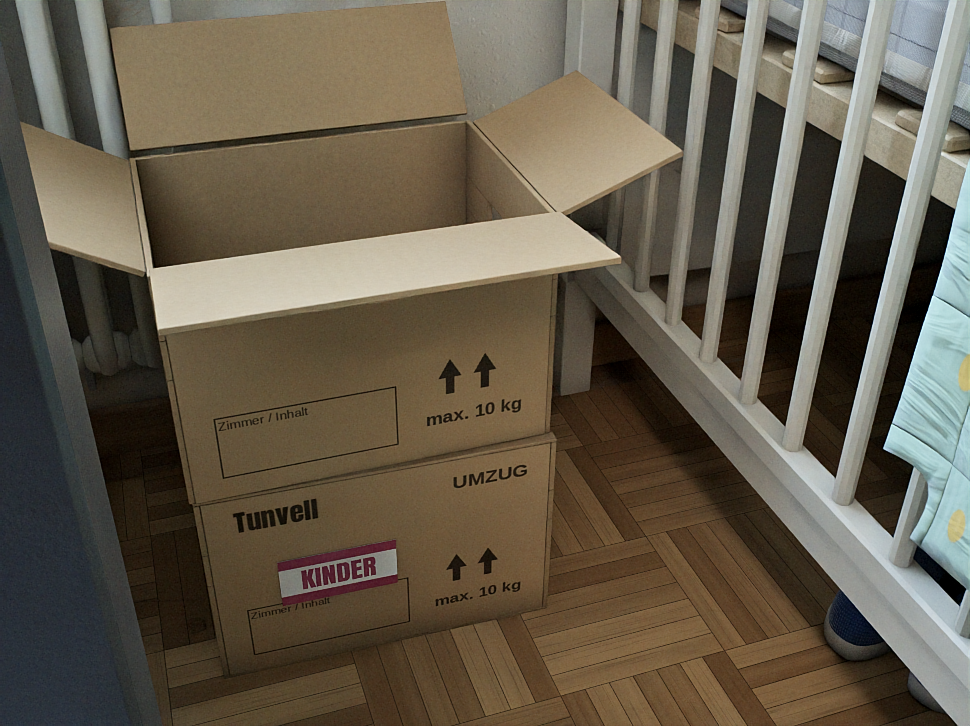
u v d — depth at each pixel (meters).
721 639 0.974
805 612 1.002
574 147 0.866
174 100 0.900
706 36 0.867
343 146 0.940
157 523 1.102
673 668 0.945
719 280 0.915
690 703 0.913
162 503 1.128
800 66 0.750
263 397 0.793
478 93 1.125
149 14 0.979
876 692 0.924
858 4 0.729
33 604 0.150
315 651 0.945
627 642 0.970
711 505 1.131
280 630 0.920
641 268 1.056
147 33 0.901
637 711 0.905
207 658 0.951
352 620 0.939
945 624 0.697
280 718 0.897
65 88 0.961
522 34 1.107
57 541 0.146
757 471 0.891
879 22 0.667
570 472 1.176
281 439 0.817
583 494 1.145
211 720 0.895
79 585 0.151
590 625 0.987
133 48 0.896
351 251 0.727
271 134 0.919
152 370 1.169
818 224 1.306
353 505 0.870
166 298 0.662
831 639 0.960
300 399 0.804
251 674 0.936
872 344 0.724
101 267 1.057
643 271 1.057
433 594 0.951
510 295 0.817
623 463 1.191
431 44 0.965
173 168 0.901
